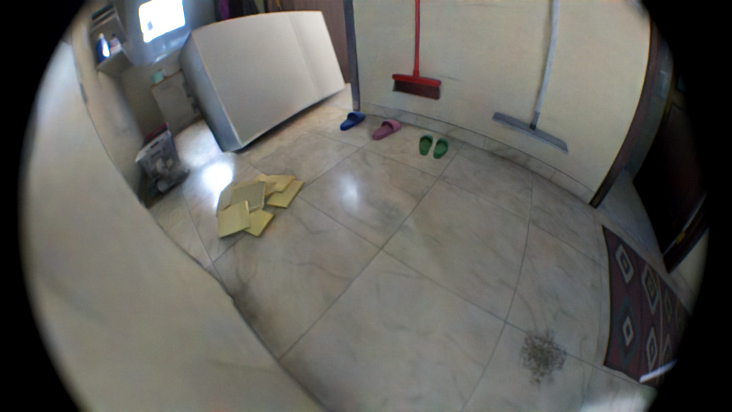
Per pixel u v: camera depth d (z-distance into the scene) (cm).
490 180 78.8
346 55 183.9
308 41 118.5
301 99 128.0
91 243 6.3
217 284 40.5
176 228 70.4
